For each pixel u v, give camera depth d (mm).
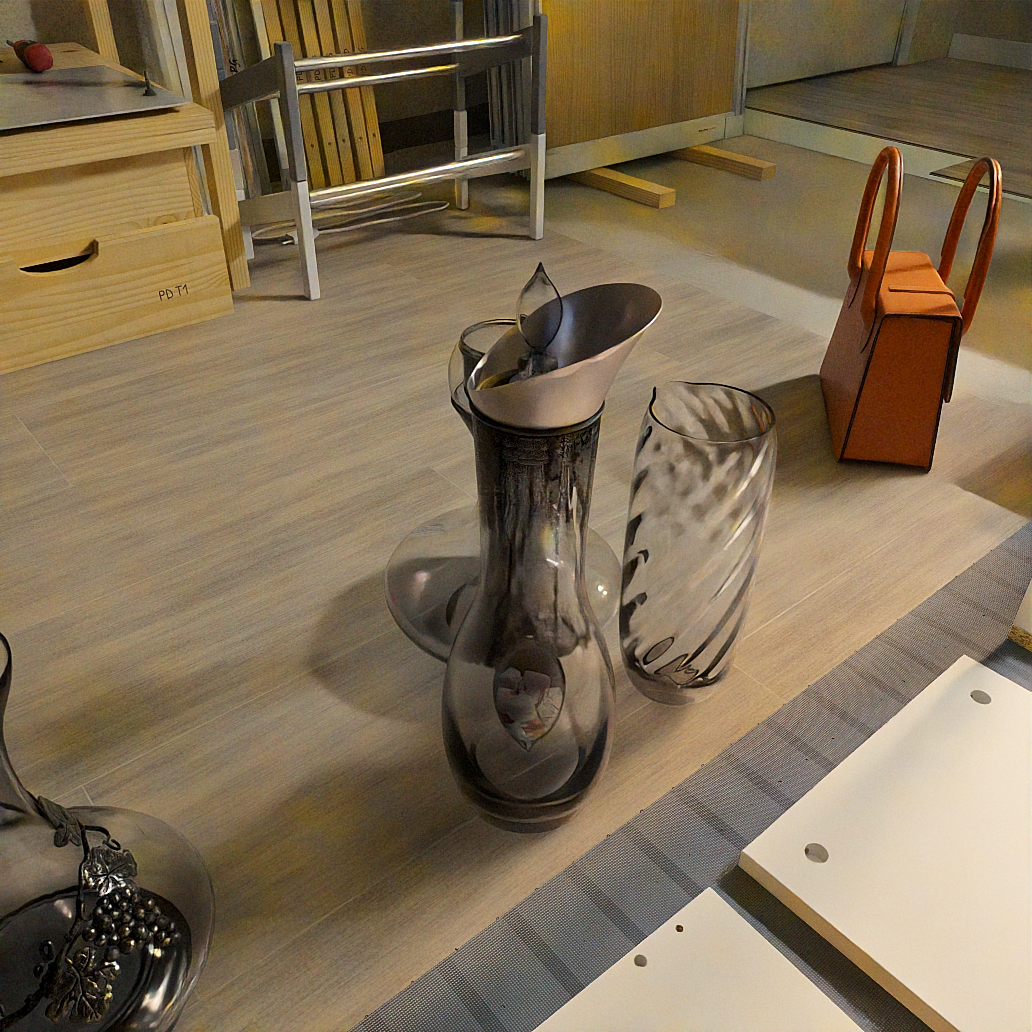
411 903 586
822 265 1514
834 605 824
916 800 628
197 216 1255
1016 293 1425
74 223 1161
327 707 719
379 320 1317
